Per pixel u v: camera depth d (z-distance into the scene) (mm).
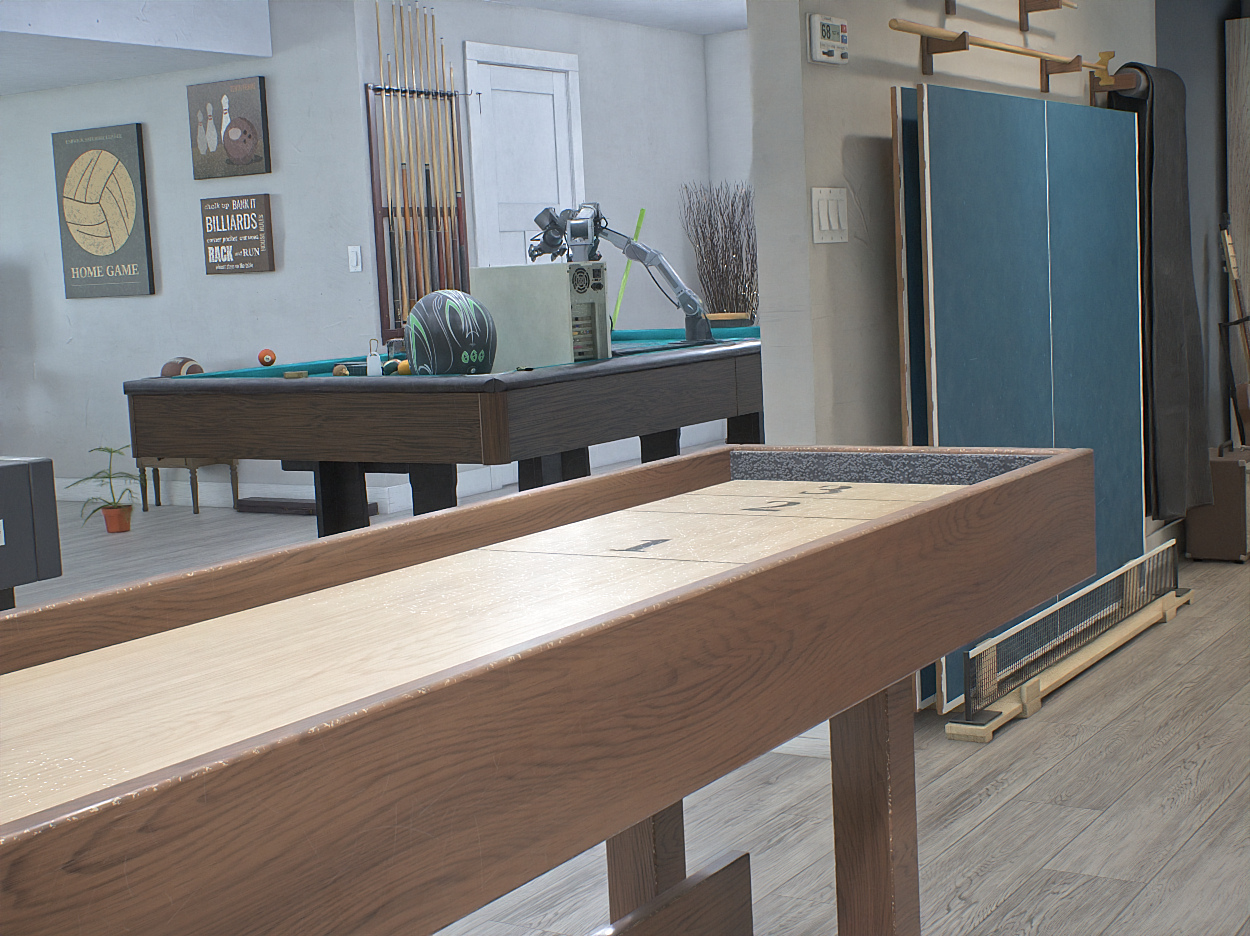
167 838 955
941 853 3185
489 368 5044
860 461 2373
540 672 1242
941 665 3965
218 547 7322
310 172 8102
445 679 1158
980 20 4483
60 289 9080
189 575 1639
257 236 8268
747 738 1494
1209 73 6274
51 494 2904
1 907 866
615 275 9653
